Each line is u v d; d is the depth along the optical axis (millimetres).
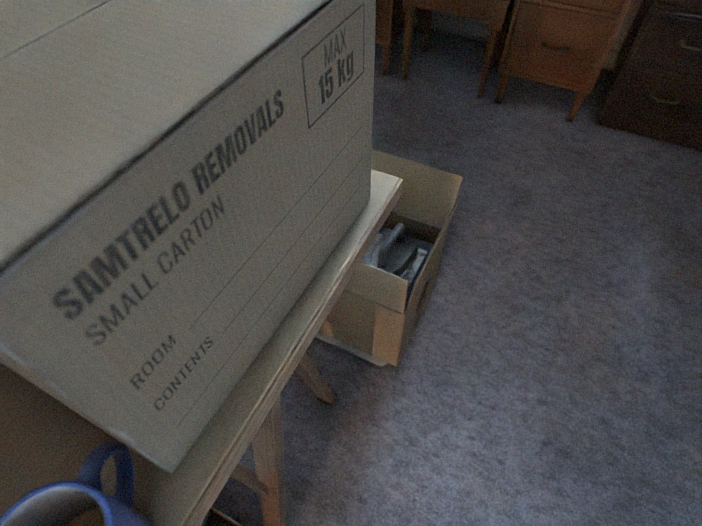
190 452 414
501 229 1569
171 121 251
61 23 317
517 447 1143
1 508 389
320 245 505
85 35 306
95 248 235
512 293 1414
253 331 438
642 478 1096
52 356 237
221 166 302
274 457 729
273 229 397
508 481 1097
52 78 276
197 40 300
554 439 1153
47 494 314
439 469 1115
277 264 429
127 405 308
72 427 429
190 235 300
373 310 1078
